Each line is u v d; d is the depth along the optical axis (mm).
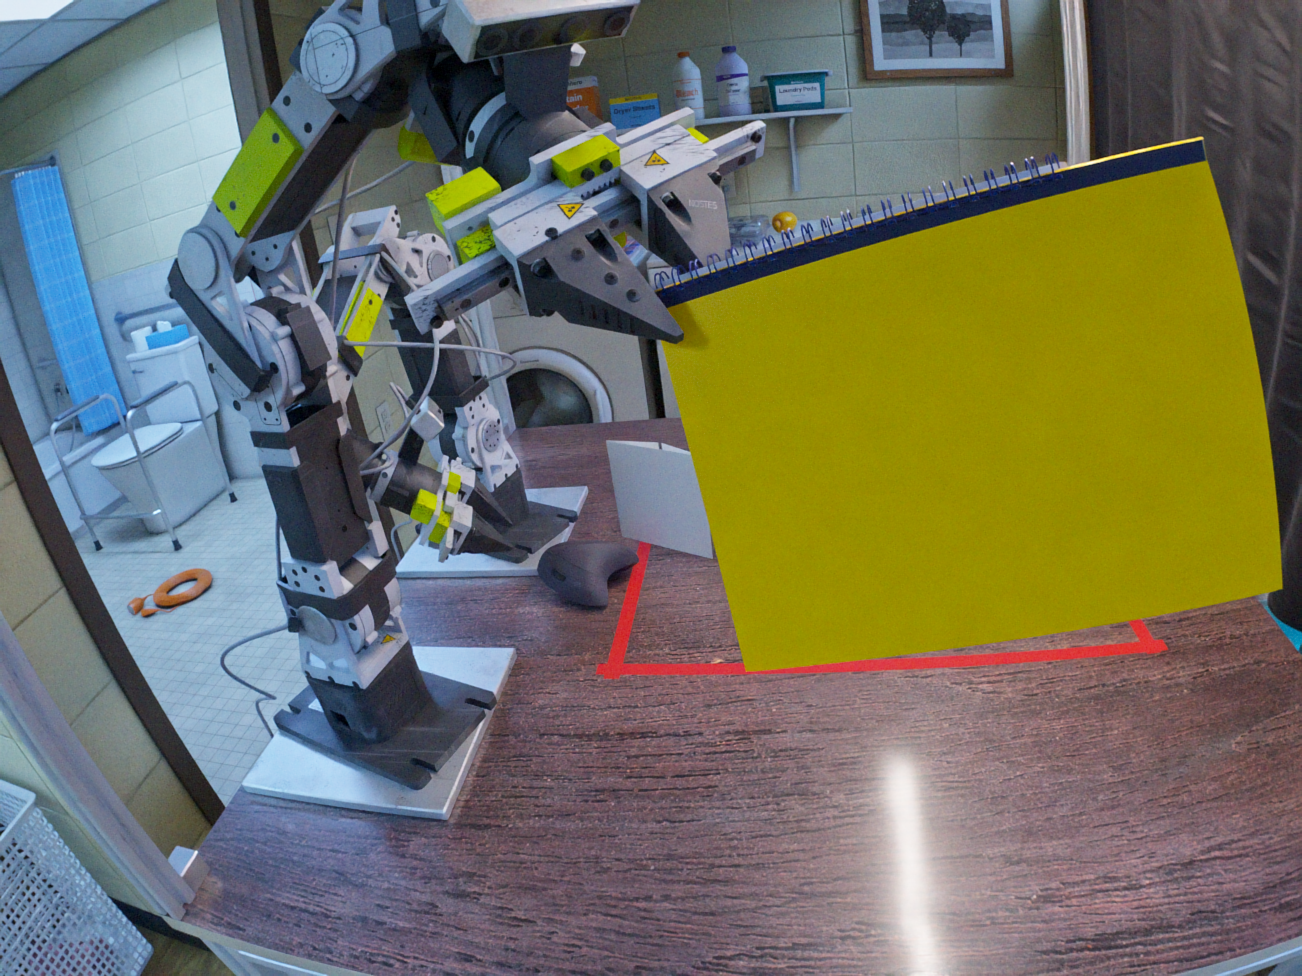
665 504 901
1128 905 403
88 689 1049
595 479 1142
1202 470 237
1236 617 633
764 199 2660
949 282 267
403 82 379
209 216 433
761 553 322
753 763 598
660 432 1279
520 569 909
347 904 501
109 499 3437
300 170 411
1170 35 708
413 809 576
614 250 307
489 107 340
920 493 287
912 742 589
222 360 473
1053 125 2341
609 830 553
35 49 2333
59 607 1008
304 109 377
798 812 544
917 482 287
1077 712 579
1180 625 645
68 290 3078
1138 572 254
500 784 609
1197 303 227
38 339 3424
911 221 266
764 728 633
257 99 1570
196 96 2706
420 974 444
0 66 2296
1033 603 275
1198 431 235
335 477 559
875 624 305
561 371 2265
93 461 2868
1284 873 373
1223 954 340
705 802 567
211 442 3214
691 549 909
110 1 2221
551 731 663
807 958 429
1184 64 672
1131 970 358
